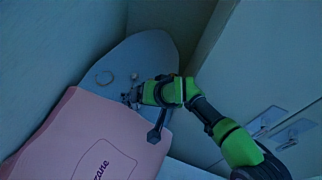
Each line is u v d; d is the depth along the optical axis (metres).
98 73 0.785
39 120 0.676
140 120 0.722
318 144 0.585
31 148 0.610
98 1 0.729
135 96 0.547
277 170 0.303
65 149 0.630
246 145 0.321
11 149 0.593
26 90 0.551
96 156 0.637
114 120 0.704
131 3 1.024
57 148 0.626
